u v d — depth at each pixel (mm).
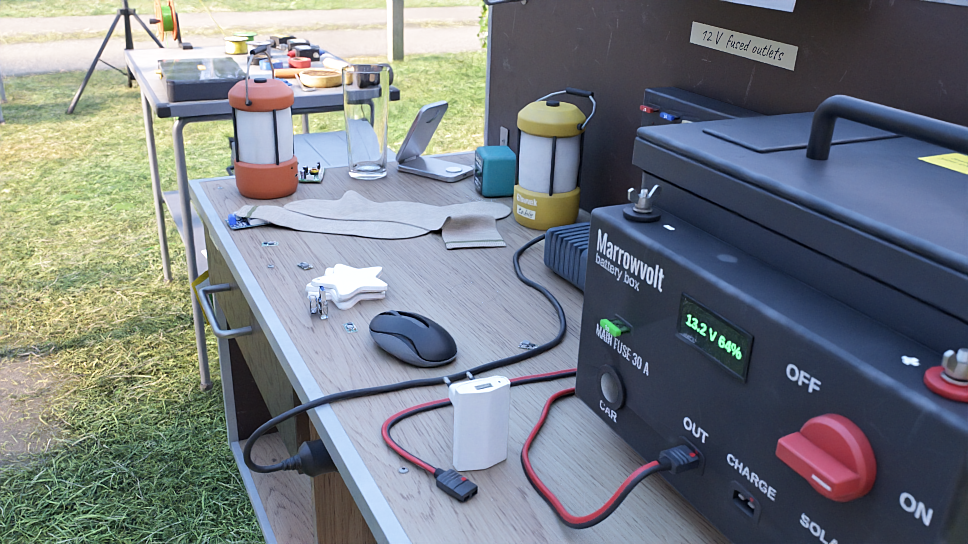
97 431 1867
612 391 600
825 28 731
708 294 479
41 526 1572
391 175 1250
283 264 931
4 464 1744
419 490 579
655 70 950
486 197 1170
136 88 5232
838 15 717
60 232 2921
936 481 358
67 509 1625
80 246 2820
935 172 513
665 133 579
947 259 389
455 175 1228
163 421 1904
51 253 2769
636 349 554
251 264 928
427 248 989
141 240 2917
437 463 608
